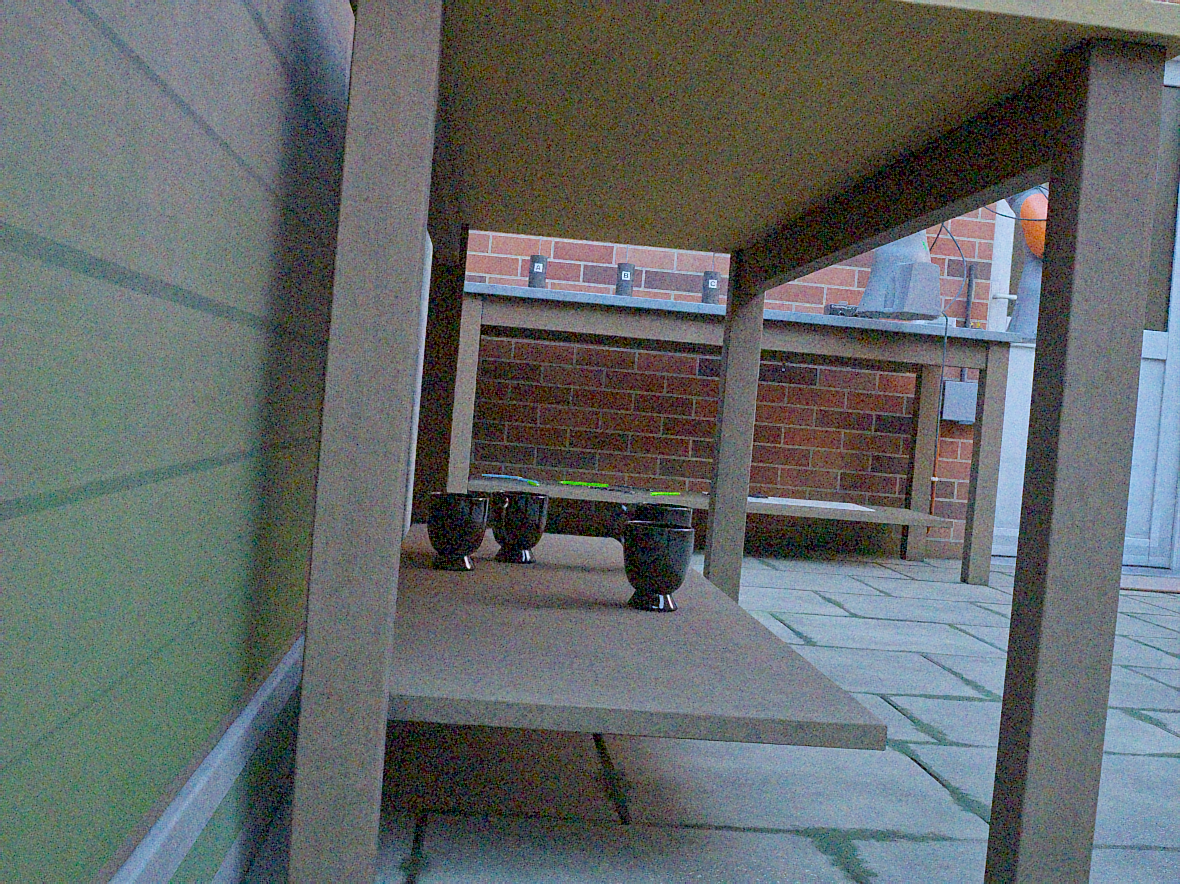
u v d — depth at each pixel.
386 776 1.537
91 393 0.631
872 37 1.186
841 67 1.295
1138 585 4.447
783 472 4.823
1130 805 1.664
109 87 0.616
